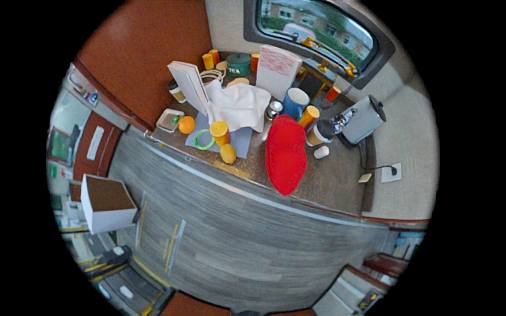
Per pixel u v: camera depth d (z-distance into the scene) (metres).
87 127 0.492
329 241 0.987
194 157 0.339
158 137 0.358
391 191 0.151
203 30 0.271
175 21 0.133
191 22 0.187
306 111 0.301
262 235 1.063
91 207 0.294
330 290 0.557
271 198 1.168
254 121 0.320
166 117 0.375
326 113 0.390
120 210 0.694
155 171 1.229
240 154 0.341
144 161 1.261
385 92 0.160
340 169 0.329
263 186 0.320
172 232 1.041
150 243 0.959
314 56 0.289
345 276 0.572
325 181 0.320
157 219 1.071
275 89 0.361
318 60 0.297
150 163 1.254
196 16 0.173
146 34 0.096
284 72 0.271
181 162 1.262
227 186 1.199
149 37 0.114
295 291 0.759
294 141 0.233
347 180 0.318
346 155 0.343
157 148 1.308
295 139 0.231
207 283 0.844
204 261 0.957
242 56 0.363
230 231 1.076
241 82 0.412
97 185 0.531
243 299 0.751
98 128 0.750
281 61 0.241
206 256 0.979
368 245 0.816
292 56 0.216
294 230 1.067
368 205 0.249
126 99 0.188
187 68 0.196
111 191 0.736
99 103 0.564
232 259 0.979
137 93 0.218
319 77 0.259
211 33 0.319
